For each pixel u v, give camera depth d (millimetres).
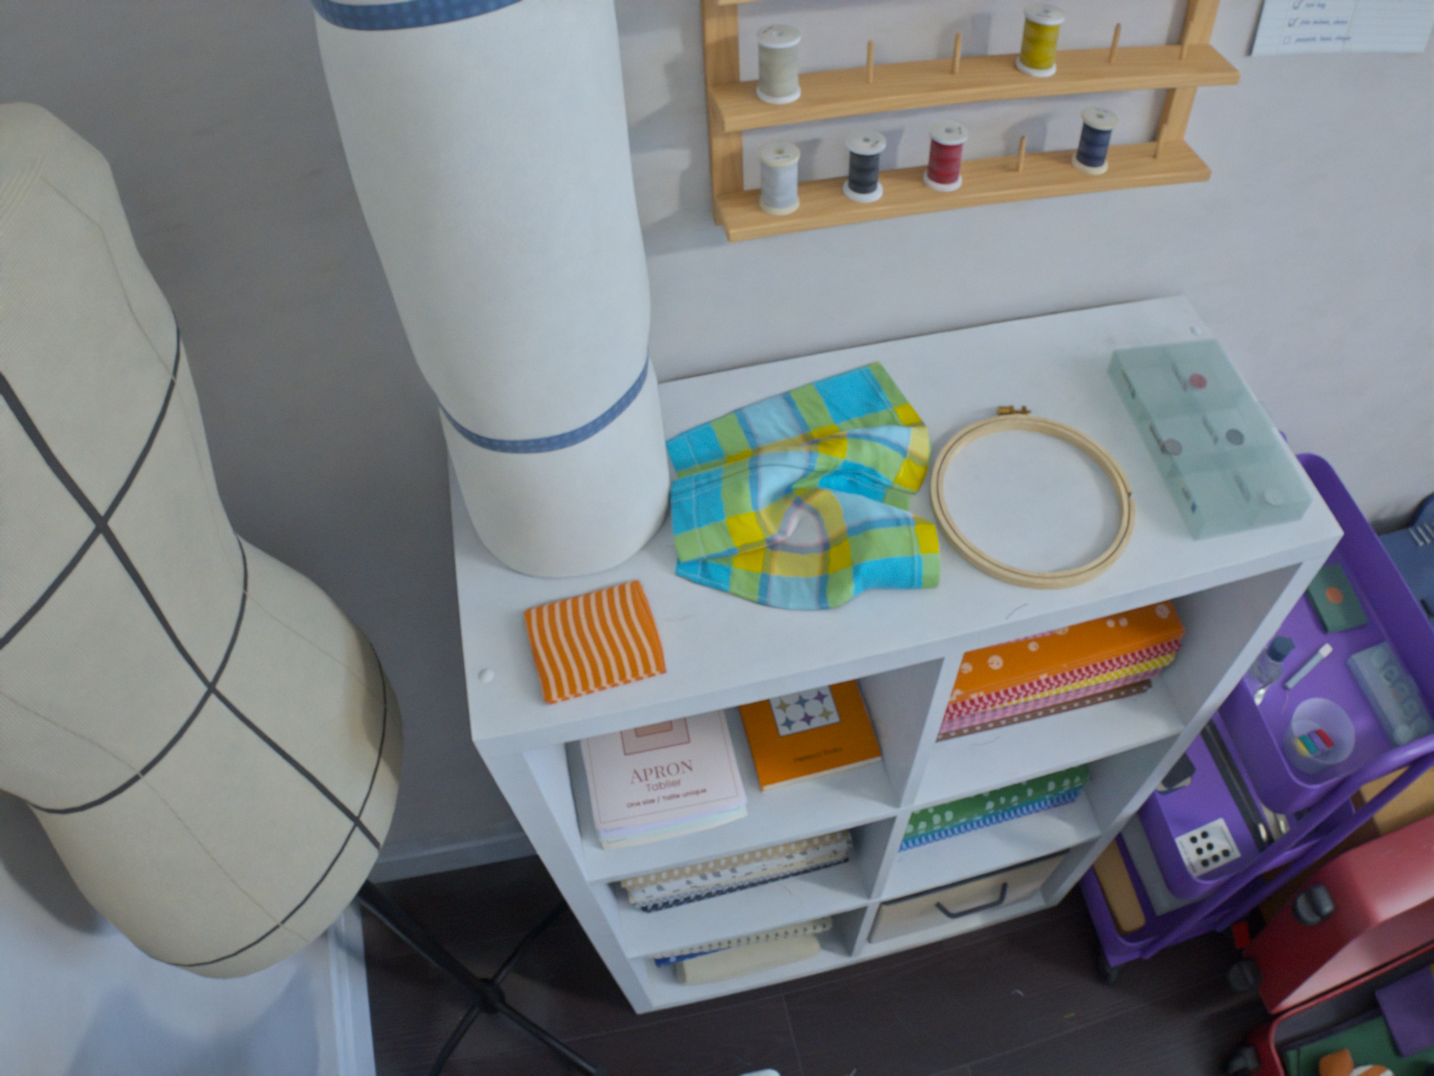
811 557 780
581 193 530
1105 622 973
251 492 915
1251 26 728
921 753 913
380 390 857
